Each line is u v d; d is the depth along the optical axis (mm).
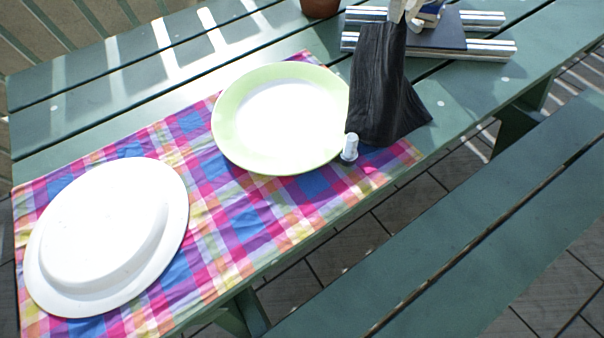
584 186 686
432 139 444
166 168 436
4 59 875
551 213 655
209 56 588
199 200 410
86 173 441
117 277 342
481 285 583
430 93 496
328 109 475
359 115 430
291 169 402
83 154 469
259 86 509
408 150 434
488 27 568
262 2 690
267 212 394
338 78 494
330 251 1052
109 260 347
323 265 1027
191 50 603
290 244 368
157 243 366
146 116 507
